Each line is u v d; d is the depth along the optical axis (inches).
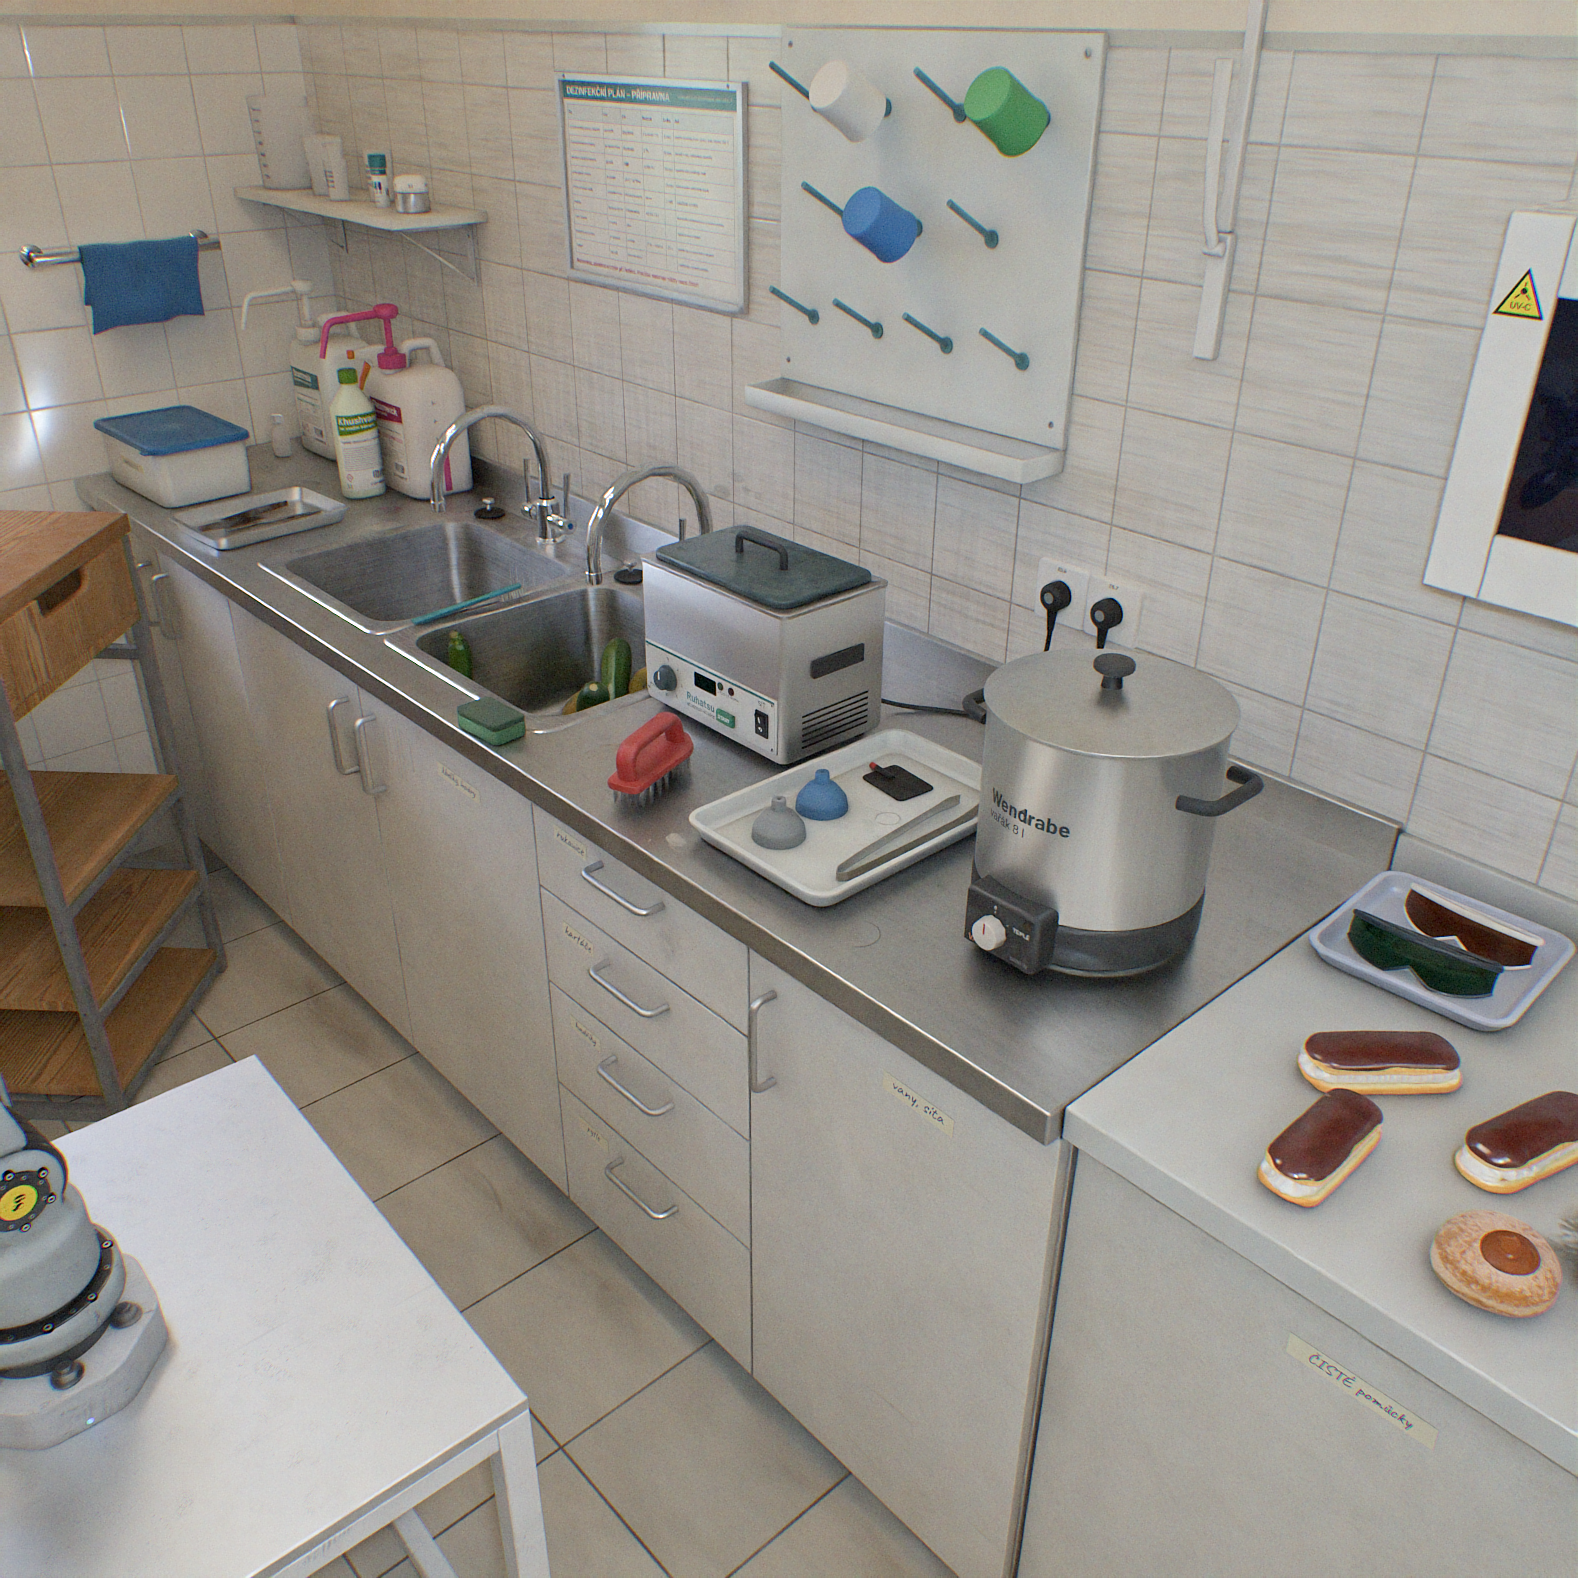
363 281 120.10
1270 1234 44.91
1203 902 61.68
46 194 107.12
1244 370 62.13
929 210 71.62
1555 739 57.18
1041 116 63.09
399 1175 95.52
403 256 113.70
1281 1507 49.93
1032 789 53.79
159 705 103.55
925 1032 53.71
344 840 98.04
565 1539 72.87
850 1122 61.35
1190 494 66.22
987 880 57.17
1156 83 60.86
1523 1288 41.25
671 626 74.71
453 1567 71.52
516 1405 46.06
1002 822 55.81
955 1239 58.26
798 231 78.99
